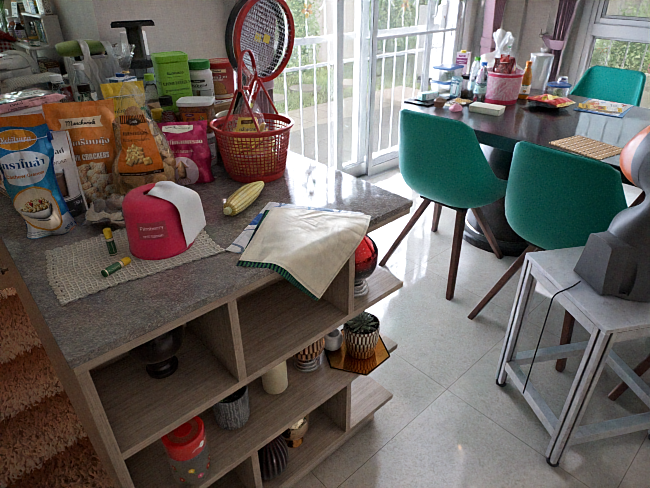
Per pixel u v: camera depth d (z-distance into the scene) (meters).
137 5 1.978
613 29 3.424
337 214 1.120
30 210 1.000
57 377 1.752
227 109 1.492
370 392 1.572
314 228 1.059
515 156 1.673
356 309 1.214
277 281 1.326
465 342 1.951
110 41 1.960
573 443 1.398
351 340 1.340
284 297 1.261
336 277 1.174
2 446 1.482
